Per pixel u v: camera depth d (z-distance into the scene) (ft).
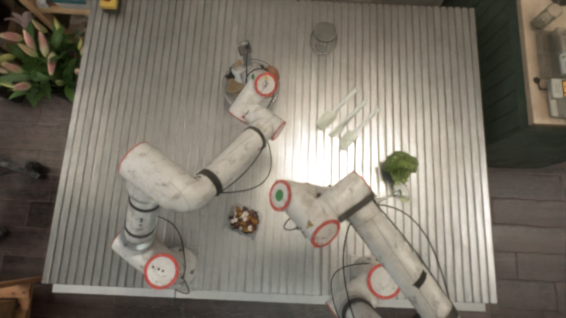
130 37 5.447
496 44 5.870
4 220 7.435
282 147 5.107
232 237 4.835
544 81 4.950
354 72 5.405
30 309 7.076
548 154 6.362
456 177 5.081
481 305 4.694
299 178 5.055
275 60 5.391
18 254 7.295
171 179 3.144
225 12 5.590
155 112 5.228
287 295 4.695
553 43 5.074
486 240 4.862
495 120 5.819
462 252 4.828
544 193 7.669
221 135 5.135
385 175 5.076
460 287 4.729
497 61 5.818
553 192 7.675
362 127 5.223
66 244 4.794
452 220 4.917
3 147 7.771
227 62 5.376
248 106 3.993
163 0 5.631
